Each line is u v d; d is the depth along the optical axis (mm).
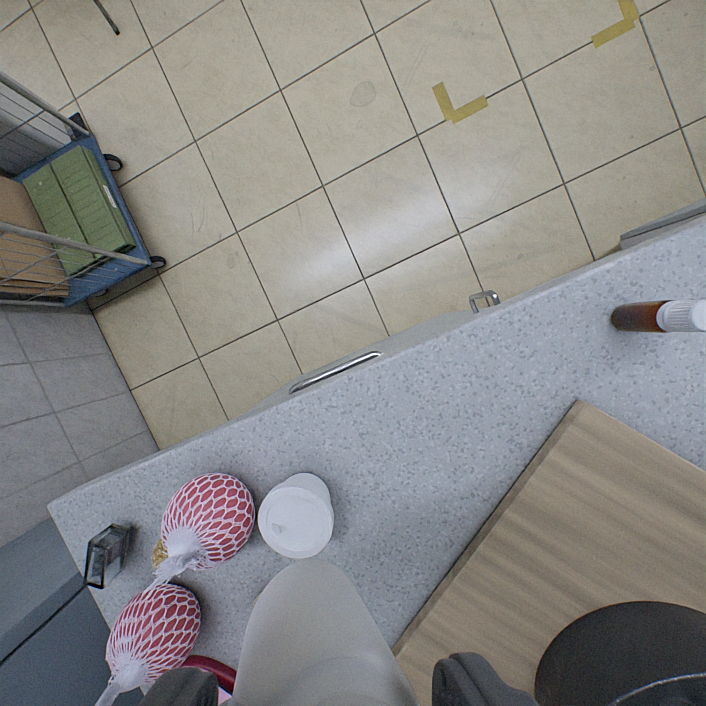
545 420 218
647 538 205
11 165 1051
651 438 211
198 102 1106
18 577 396
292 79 1061
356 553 245
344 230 1095
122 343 1242
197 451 252
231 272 1159
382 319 1116
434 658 233
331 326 1137
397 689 63
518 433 221
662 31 926
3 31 1161
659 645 183
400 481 235
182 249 1171
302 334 1152
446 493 232
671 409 208
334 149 1070
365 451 236
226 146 1111
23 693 254
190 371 1220
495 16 972
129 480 262
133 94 1130
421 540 238
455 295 1075
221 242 1151
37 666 267
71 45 1137
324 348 1148
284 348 1166
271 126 1086
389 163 1054
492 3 972
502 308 215
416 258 1077
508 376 218
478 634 226
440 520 234
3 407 846
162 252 1181
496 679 52
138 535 267
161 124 1130
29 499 817
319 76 1051
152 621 224
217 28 1072
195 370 1217
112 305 1229
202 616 268
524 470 223
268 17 1049
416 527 237
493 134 1008
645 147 963
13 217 991
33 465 856
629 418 211
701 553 203
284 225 1117
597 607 214
